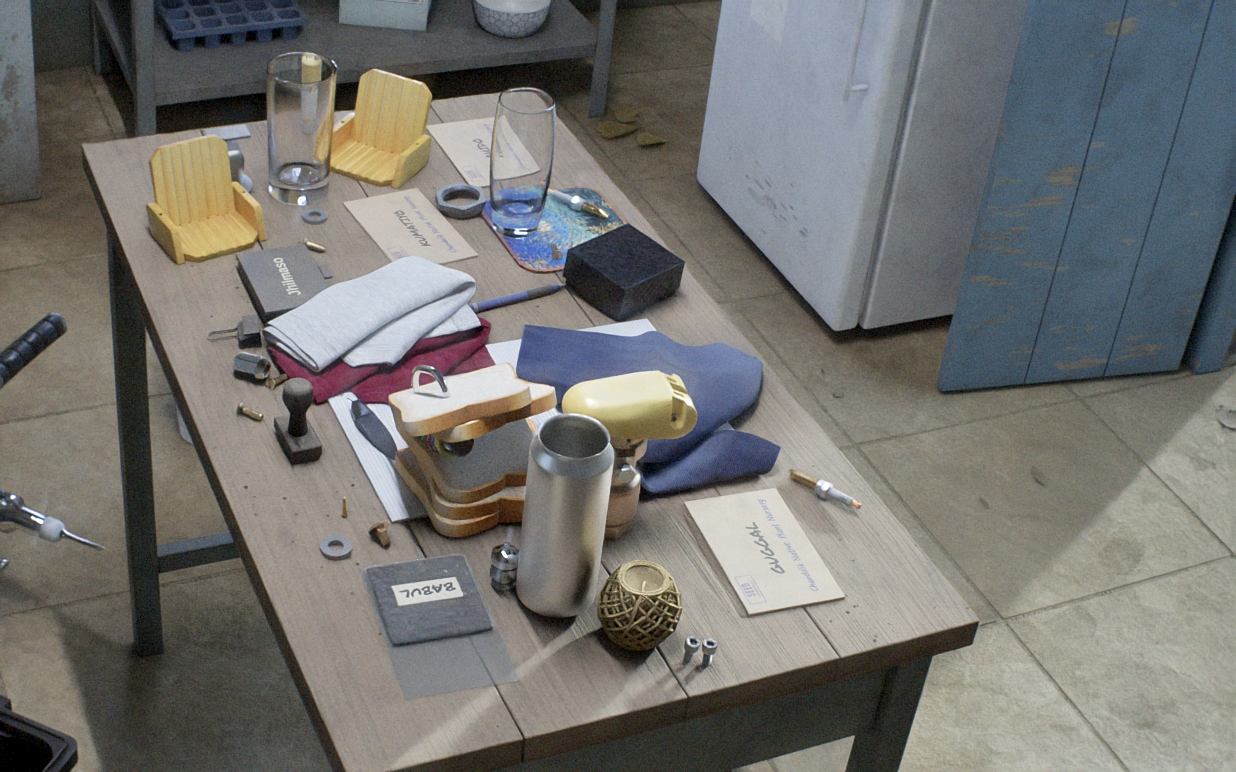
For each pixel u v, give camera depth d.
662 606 1.466
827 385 3.165
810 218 3.226
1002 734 2.528
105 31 3.652
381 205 2.009
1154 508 2.977
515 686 1.449
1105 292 3.130
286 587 1.513
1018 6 2.954
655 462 1.685
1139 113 2.915
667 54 4.153
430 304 1.808
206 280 1.864
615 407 1.518
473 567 1.557
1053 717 2.564
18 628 2.500
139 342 2.186
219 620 2.558
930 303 3.278
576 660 1.480
